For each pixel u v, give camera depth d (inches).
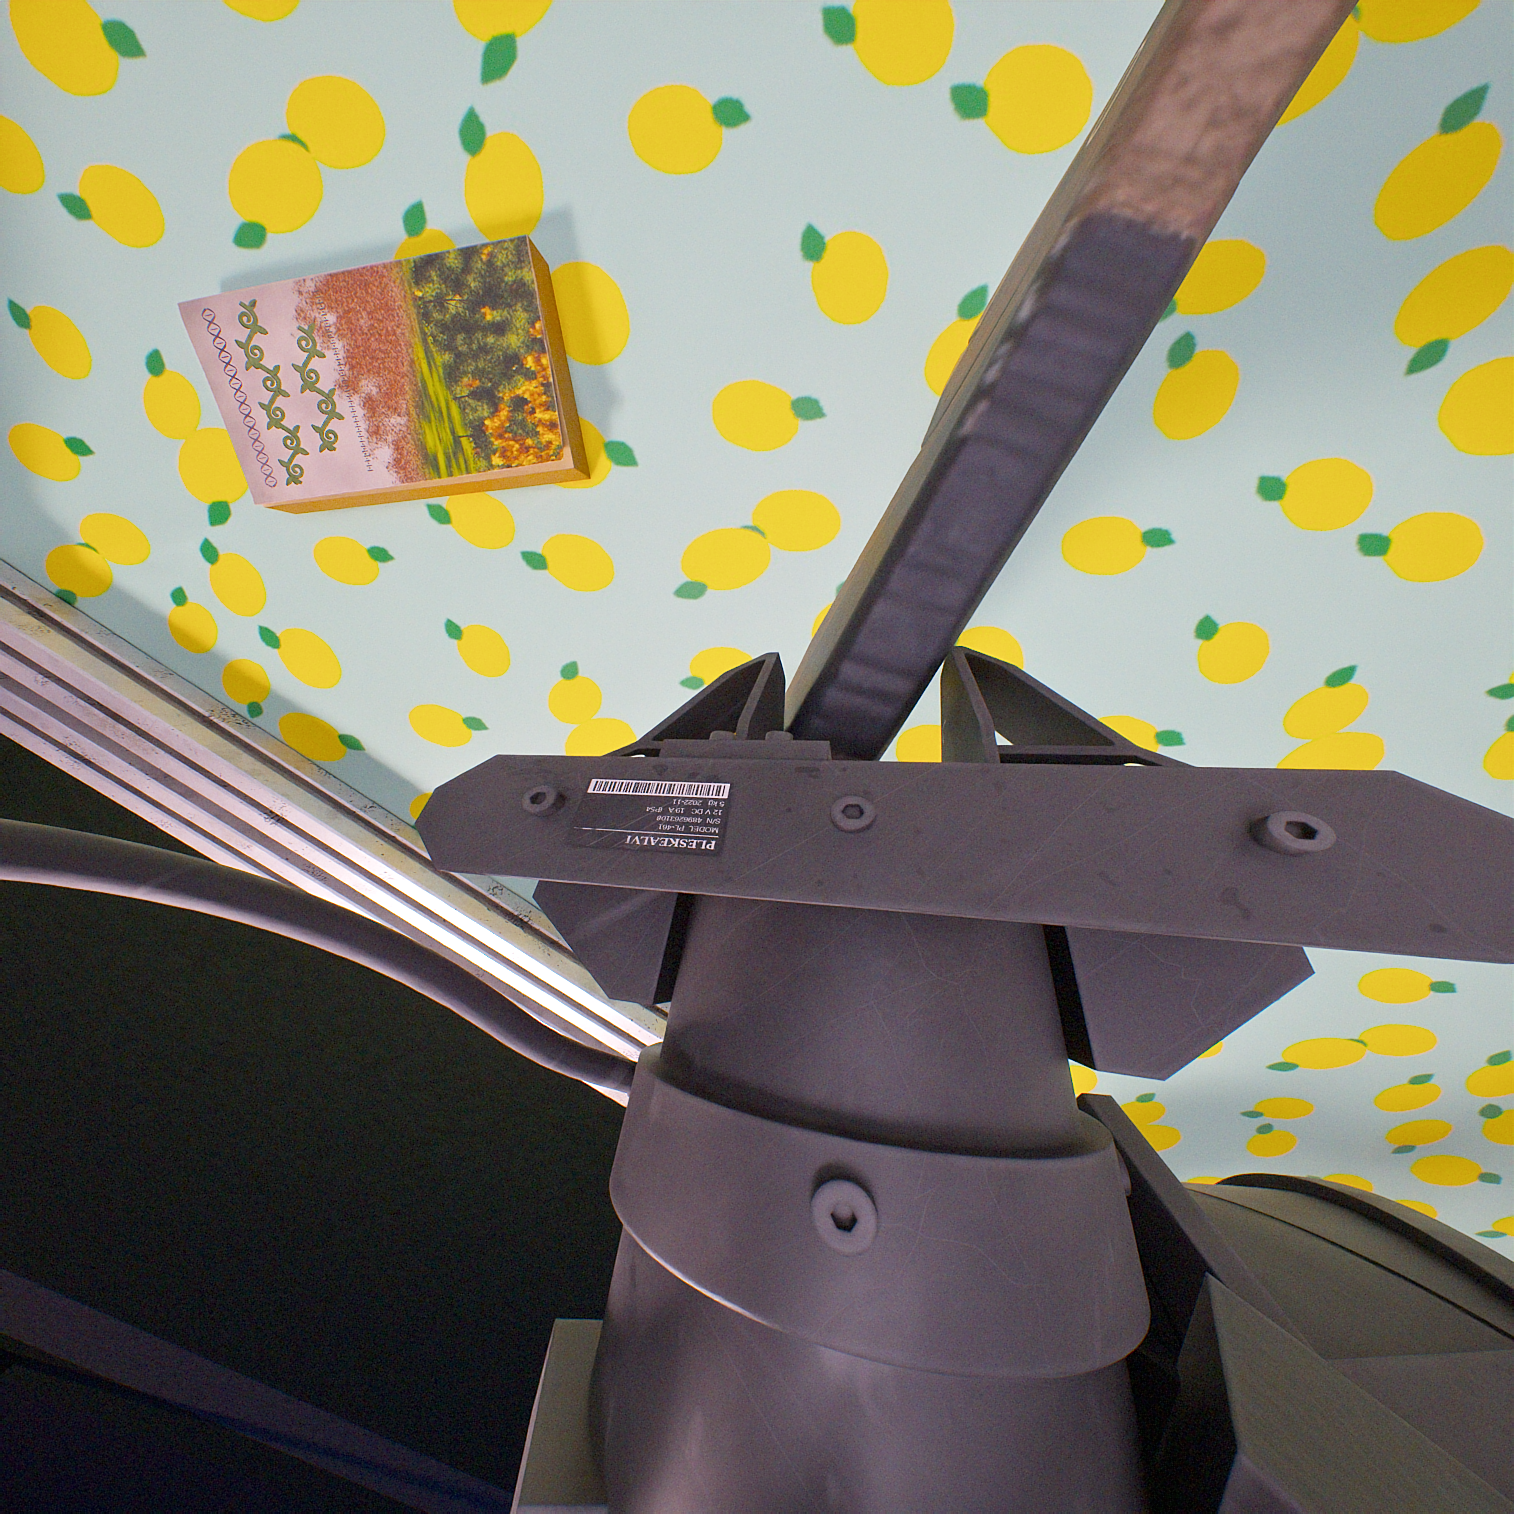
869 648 4.17
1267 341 7.89
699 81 7.52
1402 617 9.09
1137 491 8.83
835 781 2.24
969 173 7.56
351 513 10.57
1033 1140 2.01
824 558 9.84
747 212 8.02
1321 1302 2.21
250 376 9.10
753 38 7.29
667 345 8.82
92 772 12.15
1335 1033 12.68
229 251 9.04
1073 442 3.55
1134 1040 2.41
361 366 8.80
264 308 8.67
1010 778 2.09
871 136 7.53
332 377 8.92
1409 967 11.74
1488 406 7.88
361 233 8.71
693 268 8.37
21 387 10.37
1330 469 8.41
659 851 2.19
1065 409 3.48
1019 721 4.17
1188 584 9.29
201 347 9.03
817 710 4.43
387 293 8.37
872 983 2.23
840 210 7.89
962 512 3.77
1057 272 3.26
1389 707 9.68
